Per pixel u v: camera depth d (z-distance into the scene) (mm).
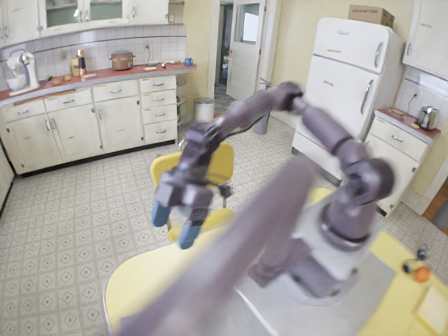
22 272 954
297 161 130
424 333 299
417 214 1701
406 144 1342
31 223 1306
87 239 1313
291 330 368
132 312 53
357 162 335
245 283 70
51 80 1730
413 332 313
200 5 2267
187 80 2759
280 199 99
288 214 97
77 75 1853
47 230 1294
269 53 3135
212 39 2584
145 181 1931
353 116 1664
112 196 1717
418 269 448
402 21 1428
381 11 1285
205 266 67
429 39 1103
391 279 452
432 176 1548
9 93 1412
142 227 1485
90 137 1912
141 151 2363
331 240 372
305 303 413
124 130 2073
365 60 1414
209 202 347
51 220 1381
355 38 1424
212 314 57
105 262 1192
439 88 1317
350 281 424
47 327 733
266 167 2276
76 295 955
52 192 1642
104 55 2054
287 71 3100
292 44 2852
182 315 52
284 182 109
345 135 377
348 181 345
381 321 365
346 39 1501
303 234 401
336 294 397
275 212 93
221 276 65
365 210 339
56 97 1537
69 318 825
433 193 1539
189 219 320
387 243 583
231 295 64
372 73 1406
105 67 2133
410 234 1482
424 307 346
